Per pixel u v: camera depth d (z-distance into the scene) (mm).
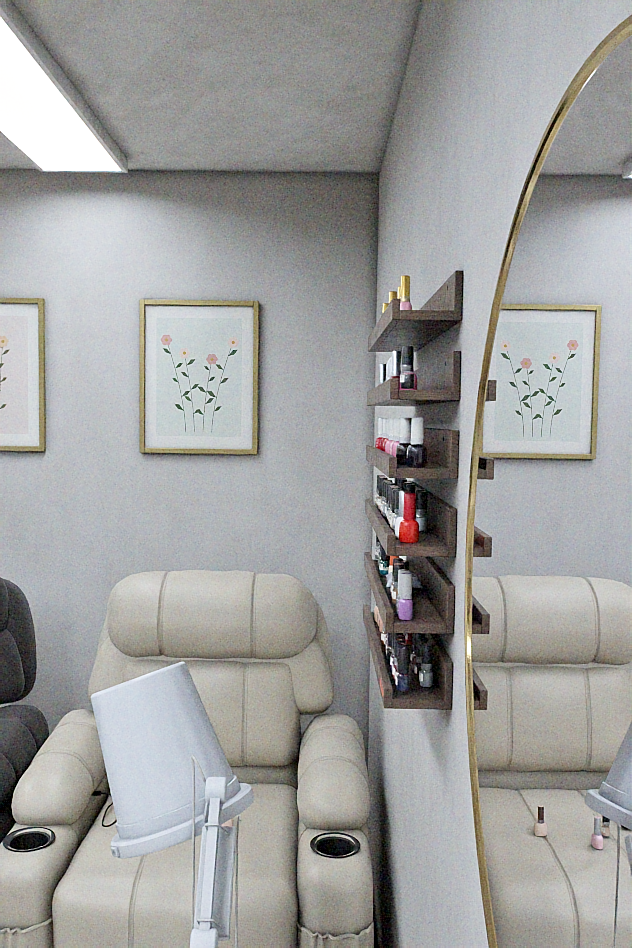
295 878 1992
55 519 3129
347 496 3111
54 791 2116
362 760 2316
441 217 1453
